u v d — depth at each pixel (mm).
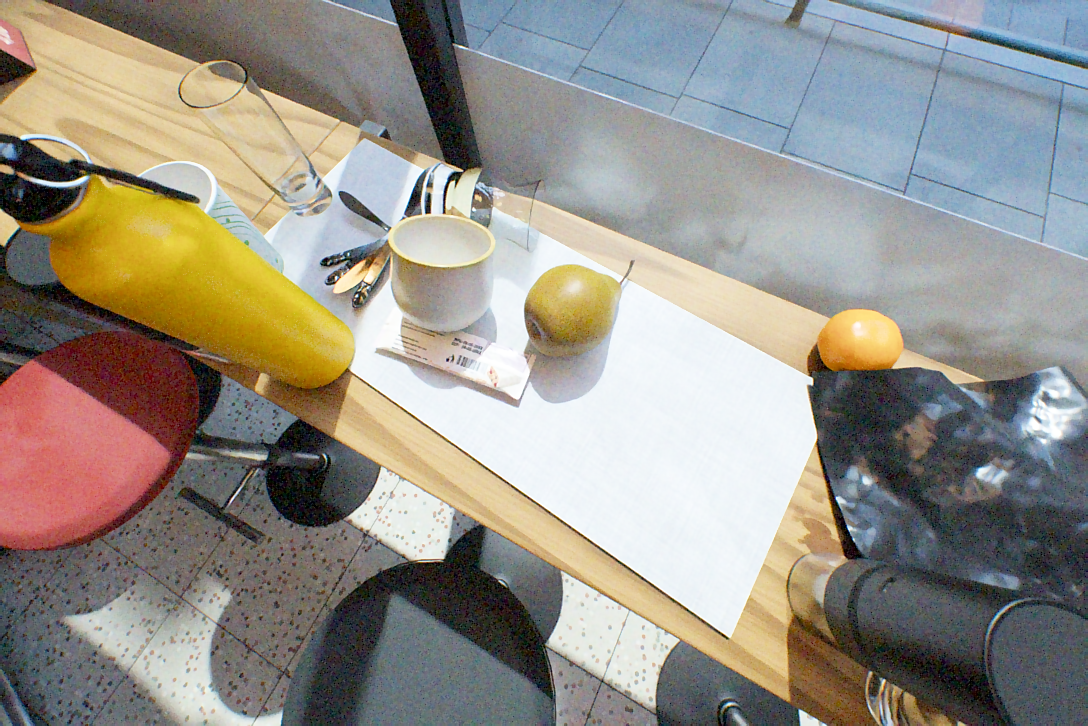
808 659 305
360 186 465
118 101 529
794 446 354
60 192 181
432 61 584
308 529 1293
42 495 608
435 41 552
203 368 1473
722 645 310
